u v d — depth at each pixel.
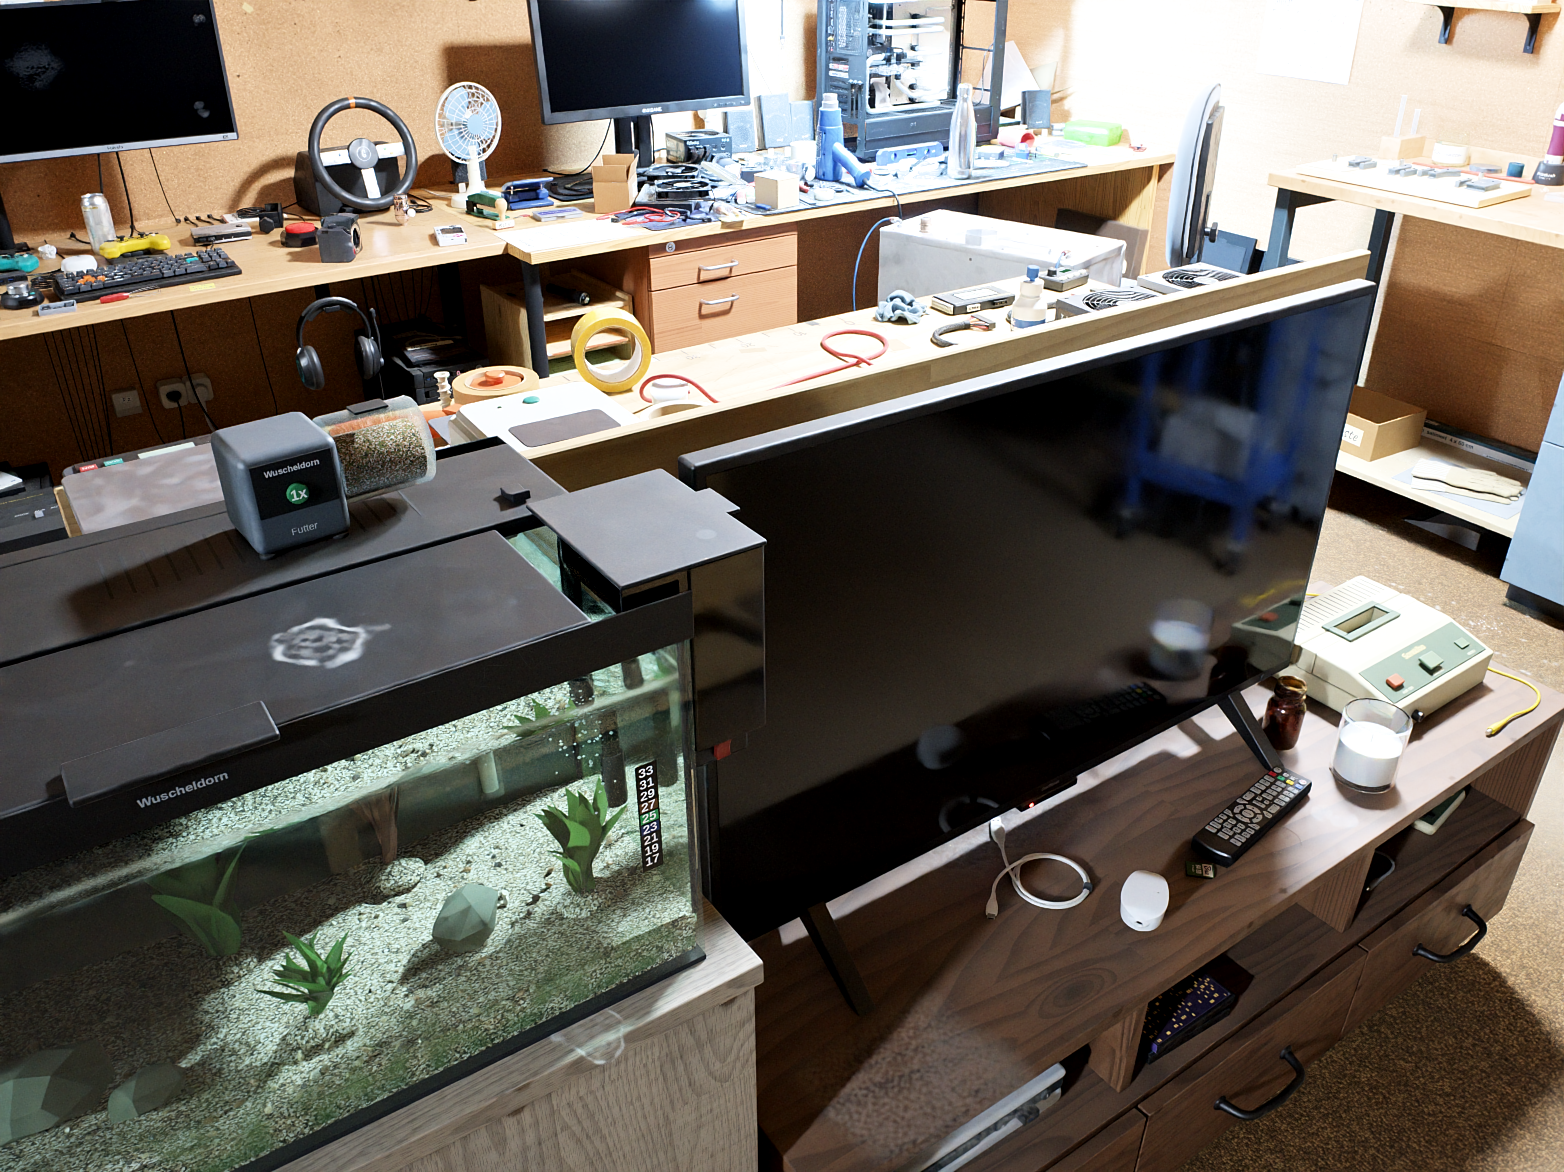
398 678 0.667
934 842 1.304
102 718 0.634
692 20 3.267
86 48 2.598
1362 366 3.528
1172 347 1.192
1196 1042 1.406
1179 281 1.869
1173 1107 1.361
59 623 0.715
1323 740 1.583
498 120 3.175
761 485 0.964
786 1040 1.171
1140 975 1.238
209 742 0.606
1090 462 1.190
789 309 3.270
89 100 2.643
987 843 1.415
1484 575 2.951
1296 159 3.512
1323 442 1.429
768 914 1.191
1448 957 1.630
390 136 3.314
